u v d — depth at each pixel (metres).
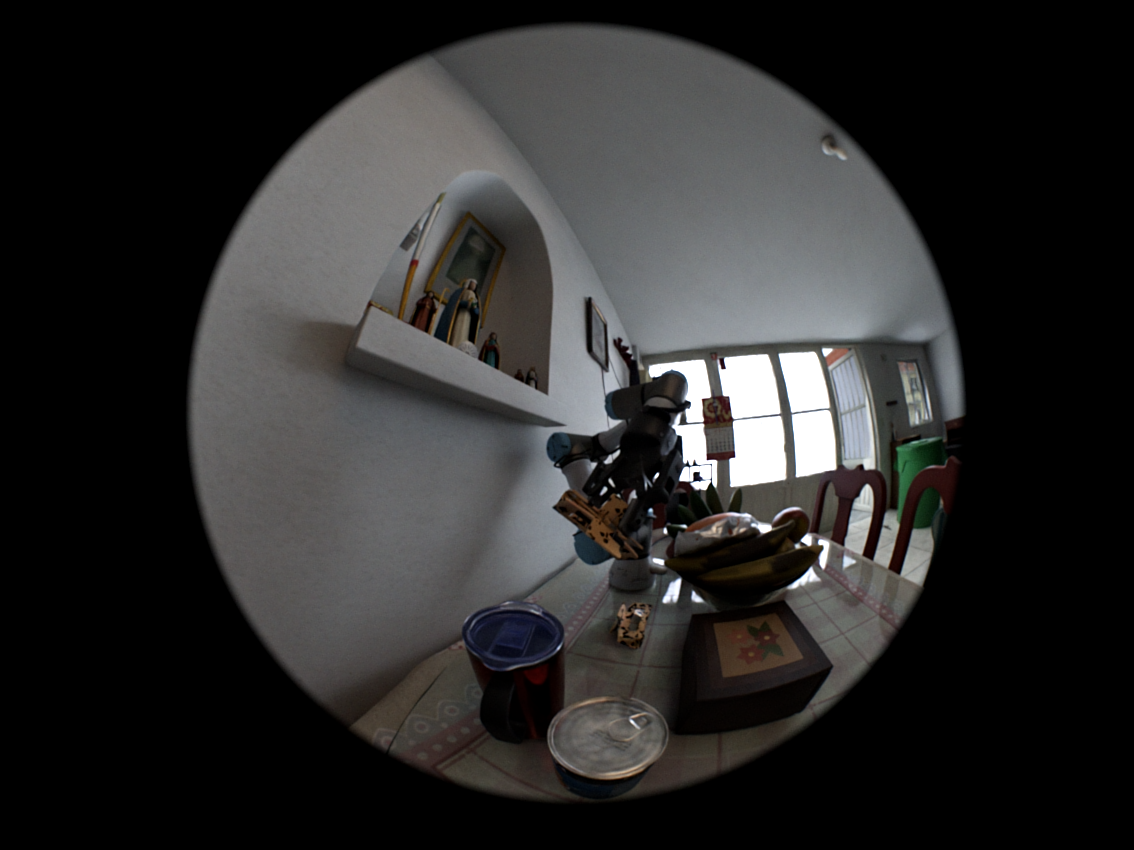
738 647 0.115
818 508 0.478
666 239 1.043
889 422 0.941
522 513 0.506
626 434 0.302
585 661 0.210
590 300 1.084
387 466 0.237
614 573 0.481
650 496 0.217
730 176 0.510
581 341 0.977
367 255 0.183
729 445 2.070
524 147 0.507
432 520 0.289
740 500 0.417
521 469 0.526
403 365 0.216
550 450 0.562
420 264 0.446
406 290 0.311
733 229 0.833
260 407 0.072
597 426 1.071
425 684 0.099
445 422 0.344
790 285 1.083
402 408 0.270
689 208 0.789
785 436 1.794
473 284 0.500
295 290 0.095
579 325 0.974
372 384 0.224
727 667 0.092
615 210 0.888
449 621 0.247
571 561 0.702
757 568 0.198
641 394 0.396
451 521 0.323
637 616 0.329
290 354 0.107
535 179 0.657
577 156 0.574
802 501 1.555
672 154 0.497
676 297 1.577
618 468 0.290
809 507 1.489
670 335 2.159
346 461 0.180
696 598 0.352
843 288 0.795
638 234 1.039
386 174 0.146
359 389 0.205
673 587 0.425
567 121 0.387
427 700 0.073
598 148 0.527
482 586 0.344
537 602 0.389
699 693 0.072
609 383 1.349
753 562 0.211
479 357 0.549
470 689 0.119
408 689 0.077
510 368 0.763
